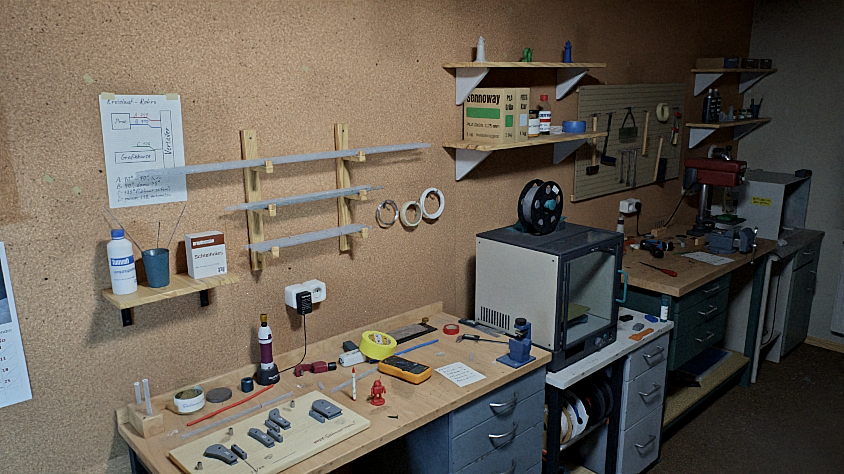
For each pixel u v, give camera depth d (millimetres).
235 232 1950
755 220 3965
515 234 2451
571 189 3151
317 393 1914
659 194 3795
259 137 1947
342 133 2121
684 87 3712
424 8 2301
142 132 1708
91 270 1685
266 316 1982
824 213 4146
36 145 1547
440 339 2350
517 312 2380
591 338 2432
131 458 1797
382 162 2297
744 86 4259
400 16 2233
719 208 4117
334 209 2189
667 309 2768
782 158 4273
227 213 1921
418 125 2383
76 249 1651
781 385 3775
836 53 3941
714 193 4124
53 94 1552
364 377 2058
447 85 2448
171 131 1760
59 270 1632
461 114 2529
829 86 3999
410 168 2394
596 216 3356
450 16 2394
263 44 1902
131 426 1780
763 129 4328
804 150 4167
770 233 3913
